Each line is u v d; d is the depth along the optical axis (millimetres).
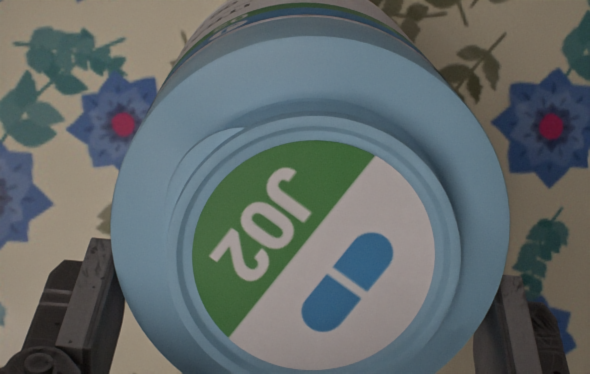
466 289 223
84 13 472
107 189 475
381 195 203
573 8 507
